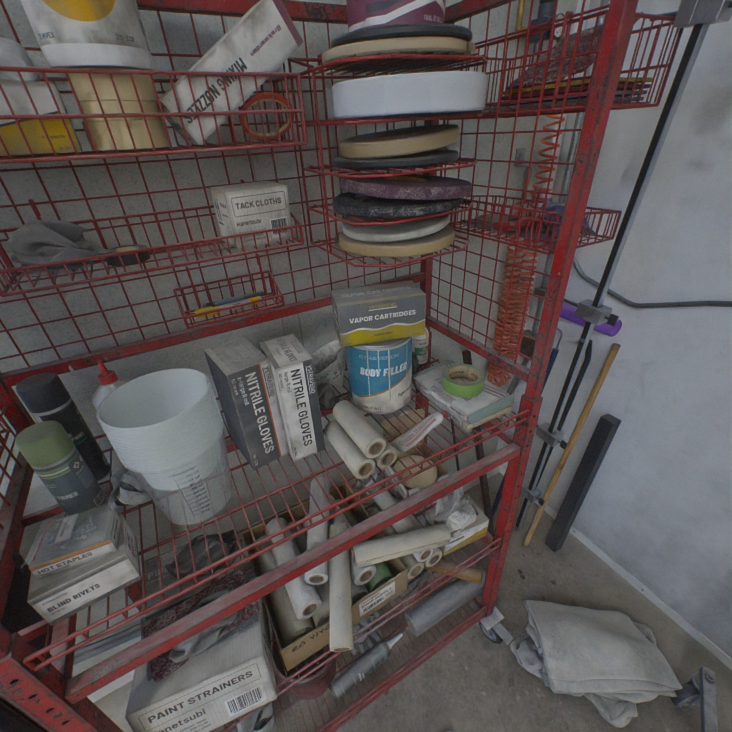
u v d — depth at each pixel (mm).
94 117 544
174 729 798
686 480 1313
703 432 1224
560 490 1824
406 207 694
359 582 1028
